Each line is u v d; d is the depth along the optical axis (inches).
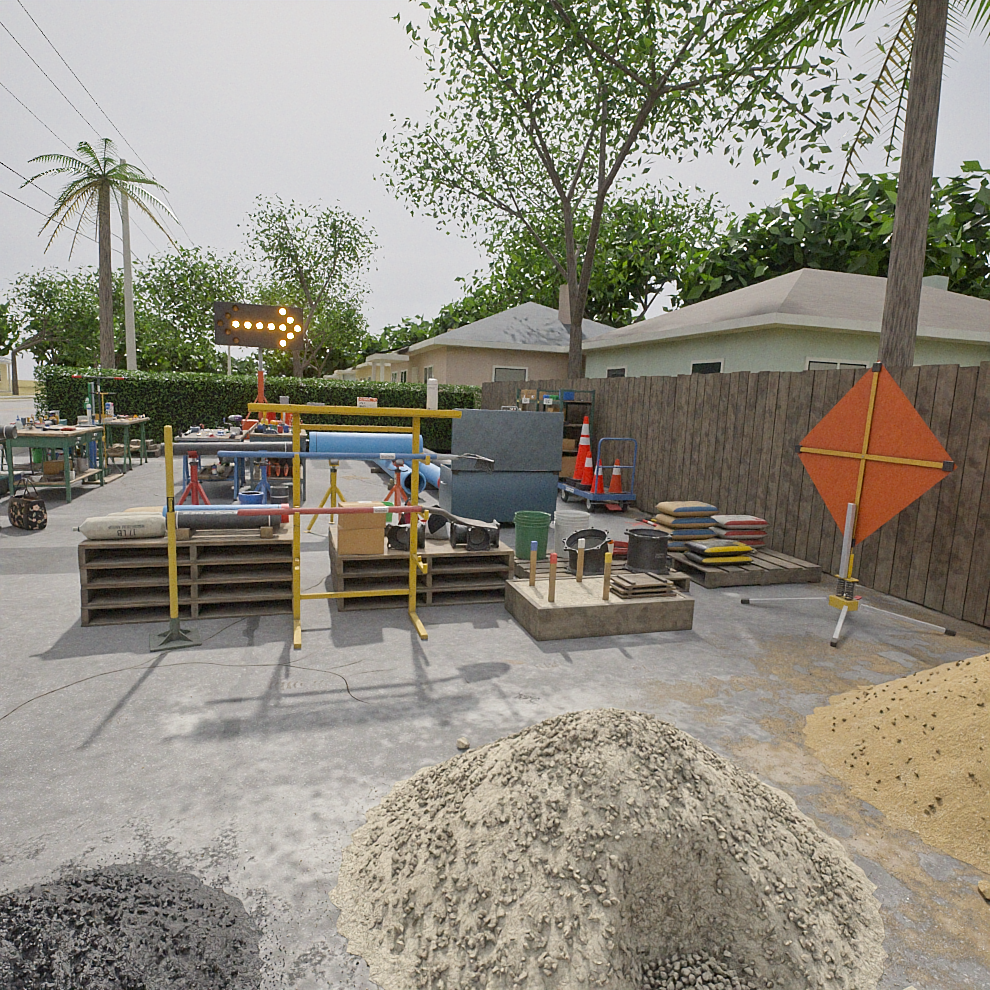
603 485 365.86
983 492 171.26
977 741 93.90
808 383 228.71
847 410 178.15
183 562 154.09
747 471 259.47
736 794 75.26
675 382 307.69
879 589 201.59
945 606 181.35
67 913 56.62
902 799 92.93
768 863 69.77
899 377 194.60
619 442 360.61
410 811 81.76
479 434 269.30
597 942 59.08
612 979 57.84
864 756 102.44
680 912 66.29
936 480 153.31
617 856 64.80
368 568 171.84
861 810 92.84
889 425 165.65
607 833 65.67
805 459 192.22
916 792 92.90
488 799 73.79
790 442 237.07
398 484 272.73
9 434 235.78
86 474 328.77
